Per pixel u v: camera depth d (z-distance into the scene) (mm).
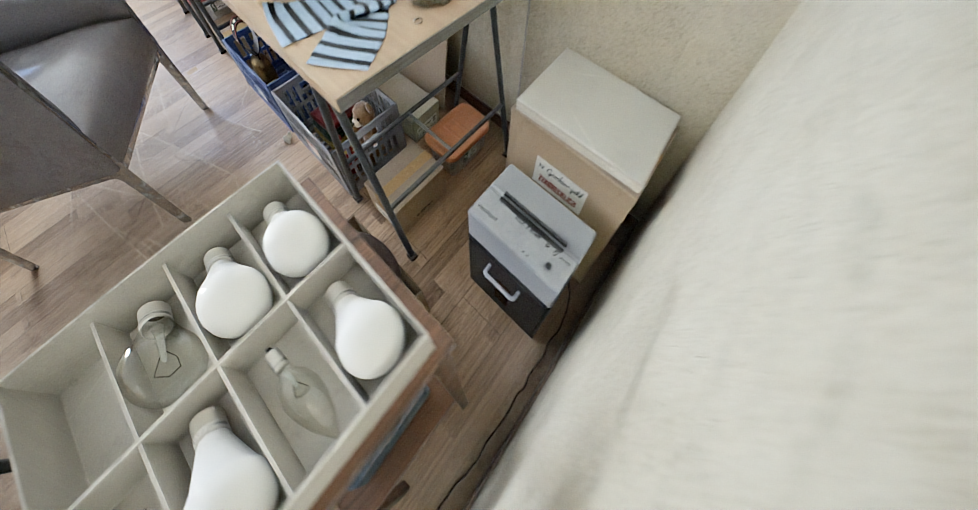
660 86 908
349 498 557
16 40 954
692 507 138
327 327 296
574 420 416
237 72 1648
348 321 243
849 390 101
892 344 95
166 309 276
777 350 146
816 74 302
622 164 776
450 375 416
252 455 217
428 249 1237
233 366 256
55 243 1157
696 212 459
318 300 305
